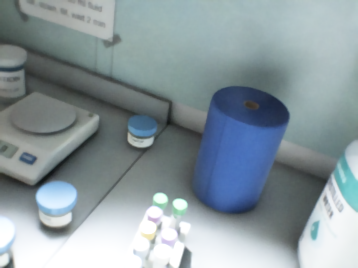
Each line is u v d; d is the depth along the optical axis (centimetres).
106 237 66.4
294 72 80.2
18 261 60.1
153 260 58.0
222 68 85.6
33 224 66.0
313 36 75.4
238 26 79.8
